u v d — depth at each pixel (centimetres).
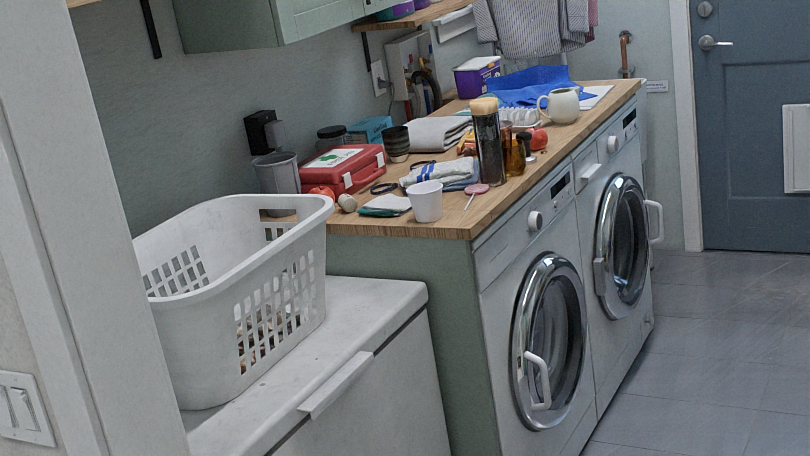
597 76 421.9
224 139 255.5
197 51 238.5
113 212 125.0
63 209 117.9
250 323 216.6
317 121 292.6
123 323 127.1
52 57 115.7
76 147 119.3
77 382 121.6
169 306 170.5
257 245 227.5
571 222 280.5
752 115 396.9
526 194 250.2
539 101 288.5
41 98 114.5
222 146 254.9
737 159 406.8
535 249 256.6
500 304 237.6
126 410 128.1
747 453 283.7
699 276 404.4
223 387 185.0
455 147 286.5
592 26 357.9
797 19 373.9
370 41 317.7
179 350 178.0
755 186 407.5
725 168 409.9
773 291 380.5
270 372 196.4
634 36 407.2
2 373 130.9
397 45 322.0
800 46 377.1
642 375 335.5
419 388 228.2
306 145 288.1
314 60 290.2
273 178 244.3
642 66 410.4
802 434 288.2
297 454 185.7
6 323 126.9
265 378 194.2
